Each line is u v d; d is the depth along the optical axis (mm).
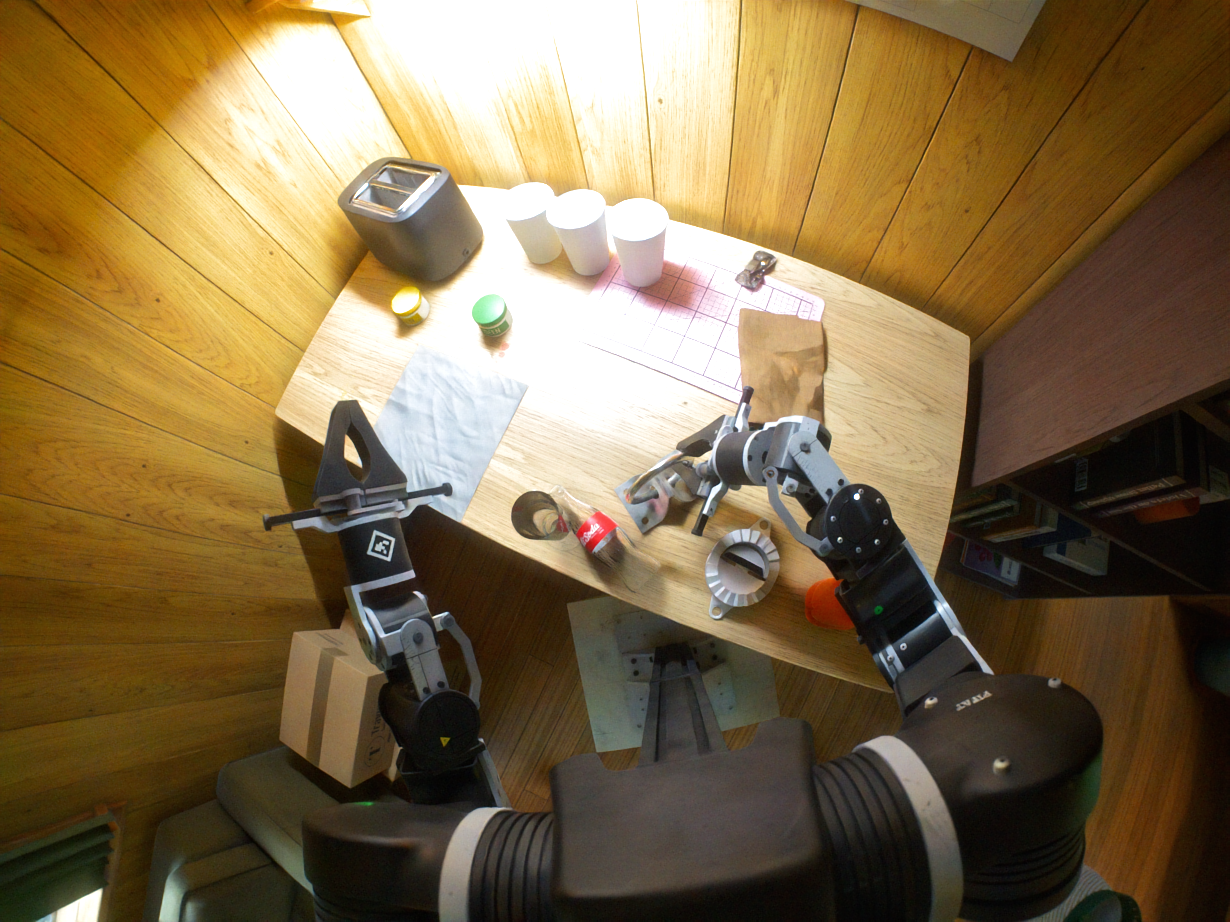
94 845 322
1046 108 250
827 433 381
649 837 124
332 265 802
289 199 624
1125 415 269
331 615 1167
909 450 589
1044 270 430
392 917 109
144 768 513
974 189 407
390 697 327
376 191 670
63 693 360
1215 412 184
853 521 336
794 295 681
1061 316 410
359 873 116
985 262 498
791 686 1147
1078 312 370
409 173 690
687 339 681
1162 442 304
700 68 457
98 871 328
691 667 547
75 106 222
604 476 641
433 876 121
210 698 719
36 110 187
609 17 418
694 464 629
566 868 109
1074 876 72
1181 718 722
